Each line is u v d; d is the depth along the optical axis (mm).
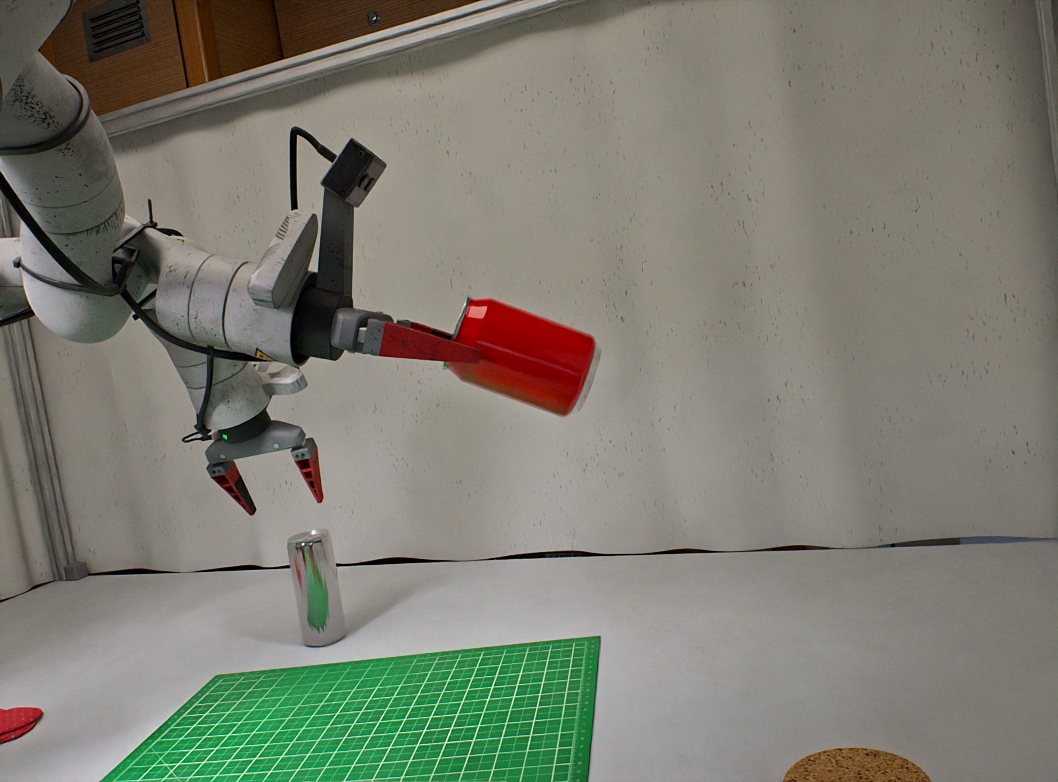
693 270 1146
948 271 1055
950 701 701
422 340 613
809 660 815
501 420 1295
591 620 996
